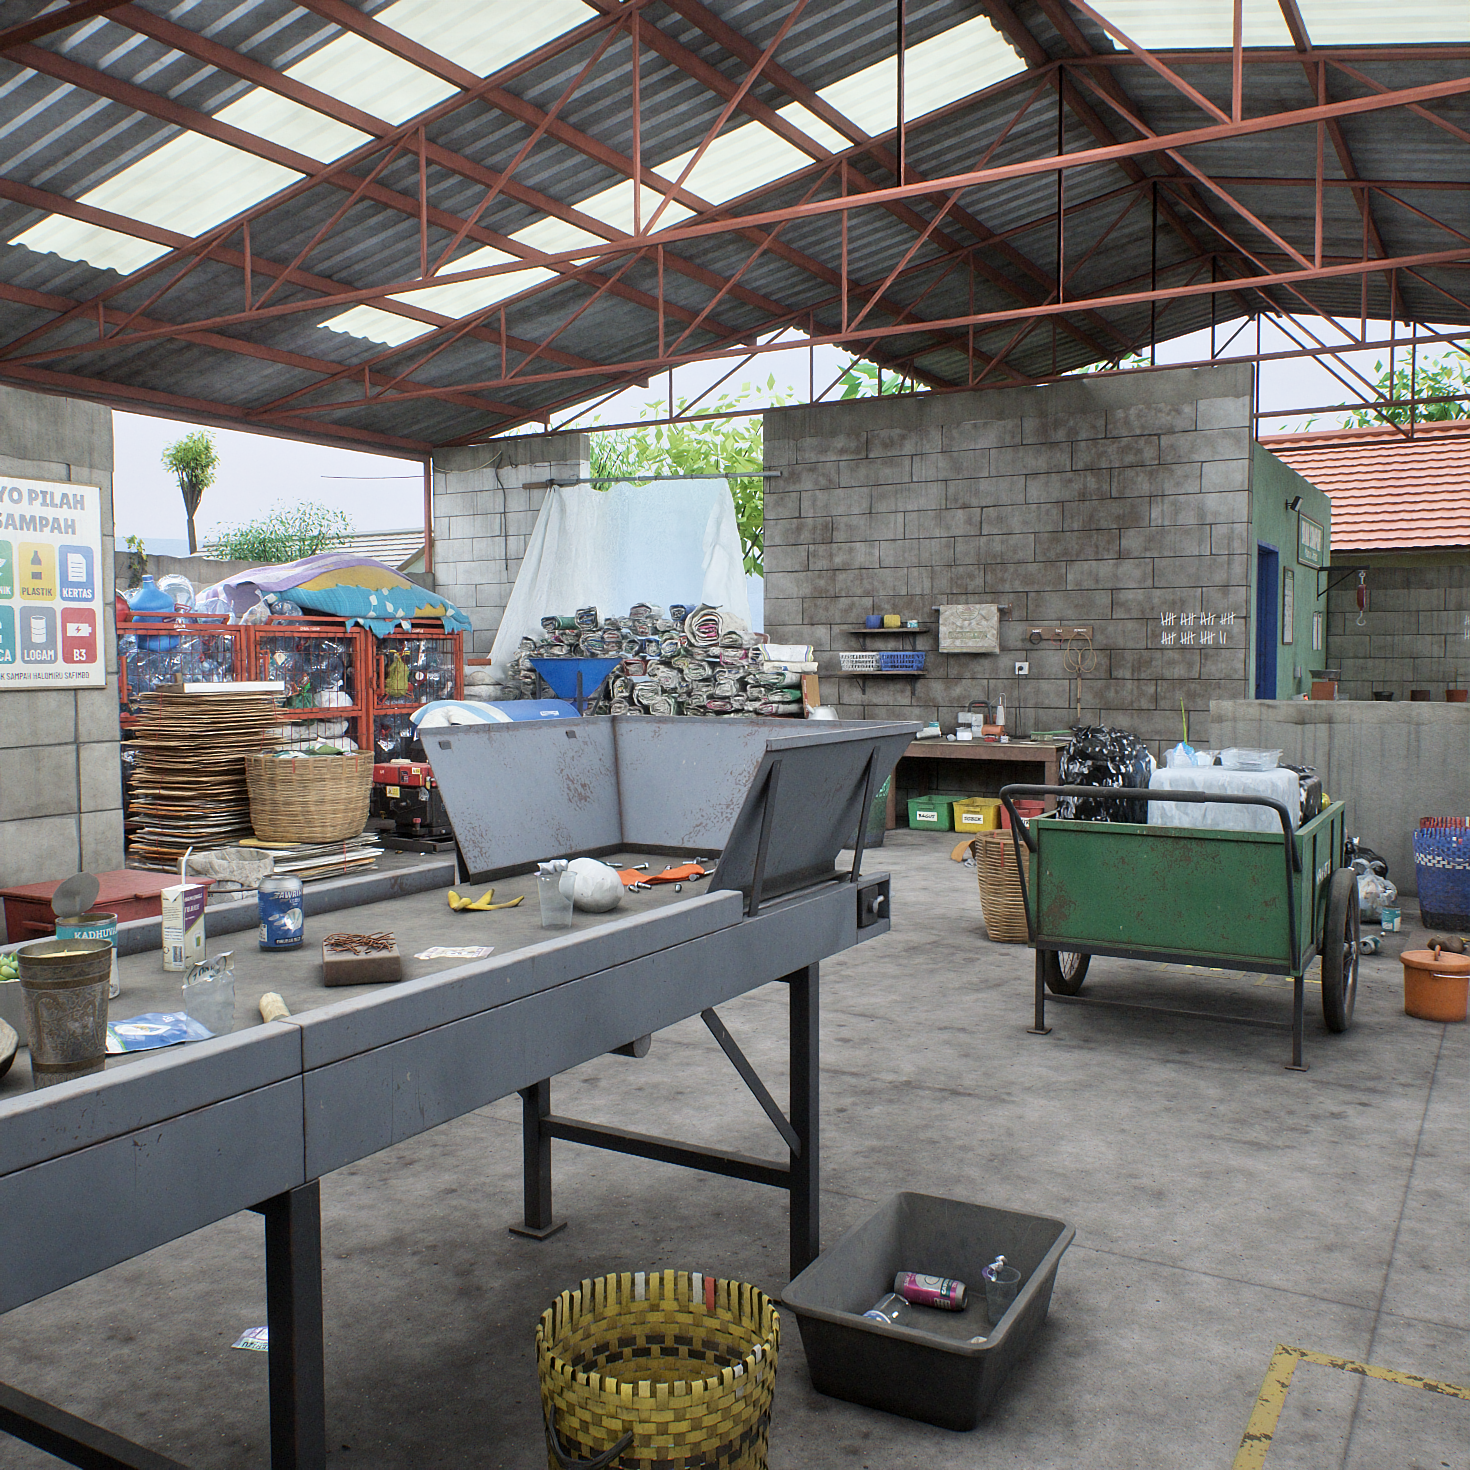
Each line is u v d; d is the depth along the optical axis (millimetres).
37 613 3985
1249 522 9179
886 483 10433
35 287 8354
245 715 7938
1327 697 11111
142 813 8856
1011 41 7424
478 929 2236
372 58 6536
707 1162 2719
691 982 2210
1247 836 4070
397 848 8824
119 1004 1761
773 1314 1827
